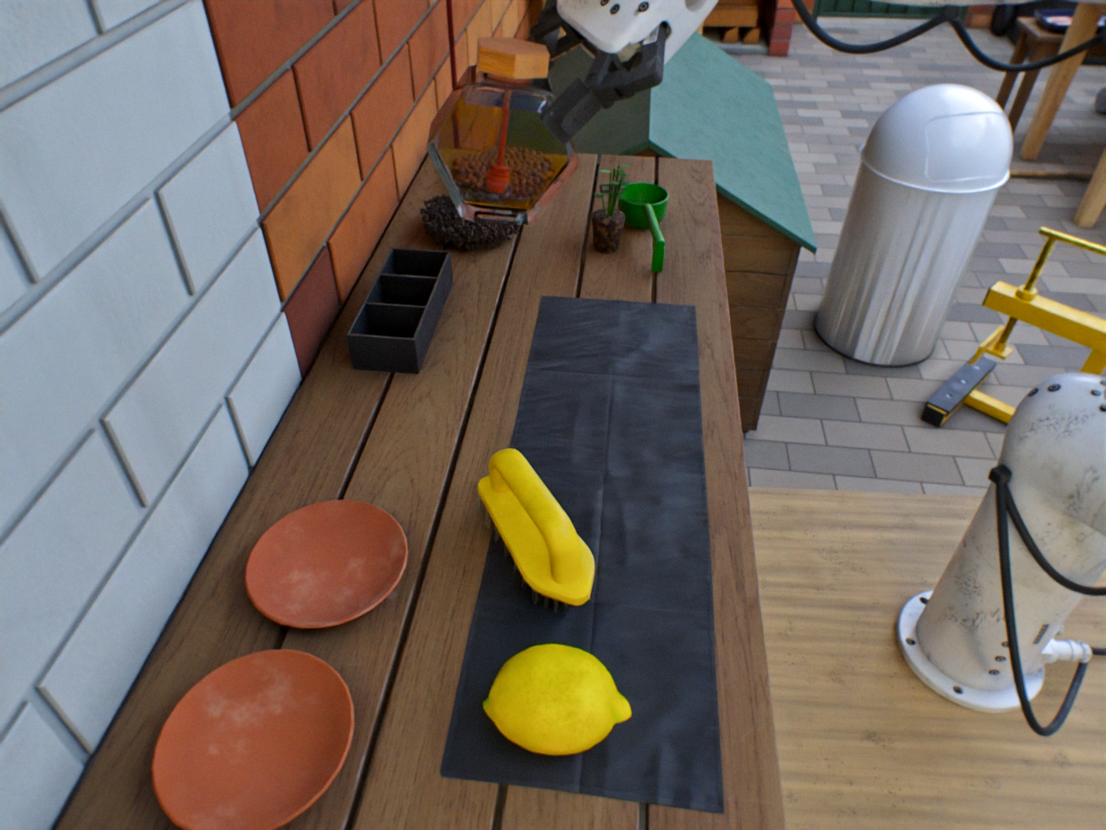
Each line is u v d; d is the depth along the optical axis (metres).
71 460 0.542
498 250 1.143
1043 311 1.917
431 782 0.570
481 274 1.093
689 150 1.637
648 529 0.747
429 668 0.638
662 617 0.674
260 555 0.702
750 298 1.784
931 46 4.583
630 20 0.562
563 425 0.858
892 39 0.629
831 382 2.260
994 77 4.185
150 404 0.625
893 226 2.059
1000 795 0.654
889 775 0.665
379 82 1.119
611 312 1.021
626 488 0.787
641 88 0.567
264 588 0.683
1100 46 3.230
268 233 0.808
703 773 0.575
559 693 0.547
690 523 0.753
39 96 0.486
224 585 0.699
